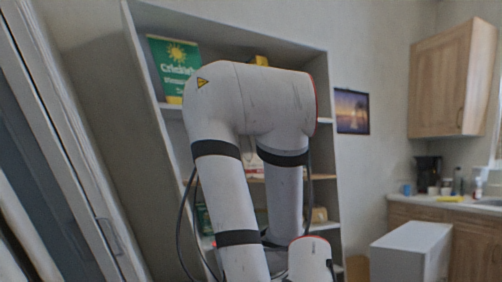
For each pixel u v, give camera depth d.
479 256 2.000
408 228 1.926
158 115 1.144
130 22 1.017
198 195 1.625
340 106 2.024
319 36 1.792
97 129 1.301
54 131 0.825
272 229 0.747
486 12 2.019
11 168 1.178
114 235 0.969
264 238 0.797
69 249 1.366
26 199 1.231
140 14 1.107
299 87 0.511
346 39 1.908
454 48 1.956
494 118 2.183
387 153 2.450
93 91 1.256
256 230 0.506
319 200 2.055
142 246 1.547
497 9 1.959
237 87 0.460
